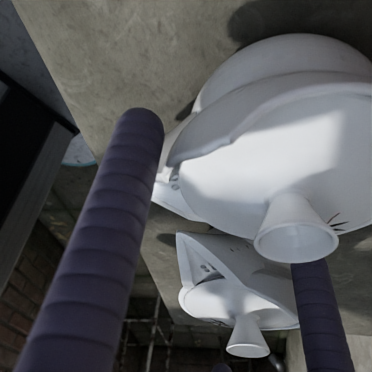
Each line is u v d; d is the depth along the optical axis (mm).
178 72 164
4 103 864
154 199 162
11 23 788
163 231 277
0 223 750
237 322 227
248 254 210
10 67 872
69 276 72
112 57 161
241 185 128
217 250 200
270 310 223
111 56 160
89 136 200
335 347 137
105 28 151
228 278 199
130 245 81
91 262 74
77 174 1580
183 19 145
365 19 142
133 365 3470
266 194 129
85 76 170
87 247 77
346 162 116
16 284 1710
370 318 380
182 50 155
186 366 3563
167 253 306
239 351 230
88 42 156
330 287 155
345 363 134
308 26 145
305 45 120
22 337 1769
